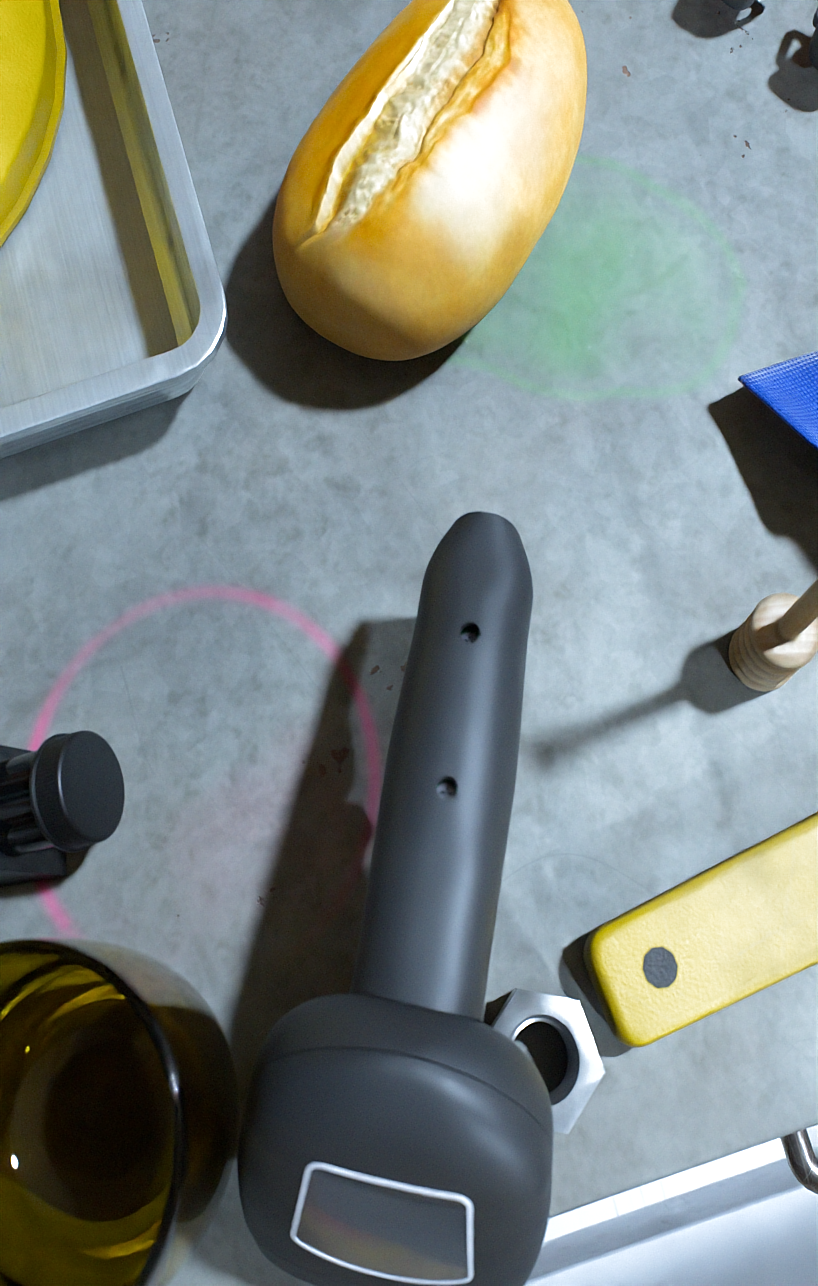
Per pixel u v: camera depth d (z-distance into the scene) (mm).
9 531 347
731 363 357
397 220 311
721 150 377
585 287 365
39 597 341
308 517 346
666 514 344
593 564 340
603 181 375
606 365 358
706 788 322
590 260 367
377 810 322
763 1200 799
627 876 316
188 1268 293
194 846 321
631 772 324
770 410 352
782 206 371
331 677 333
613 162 377
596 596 338
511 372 358
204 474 351
